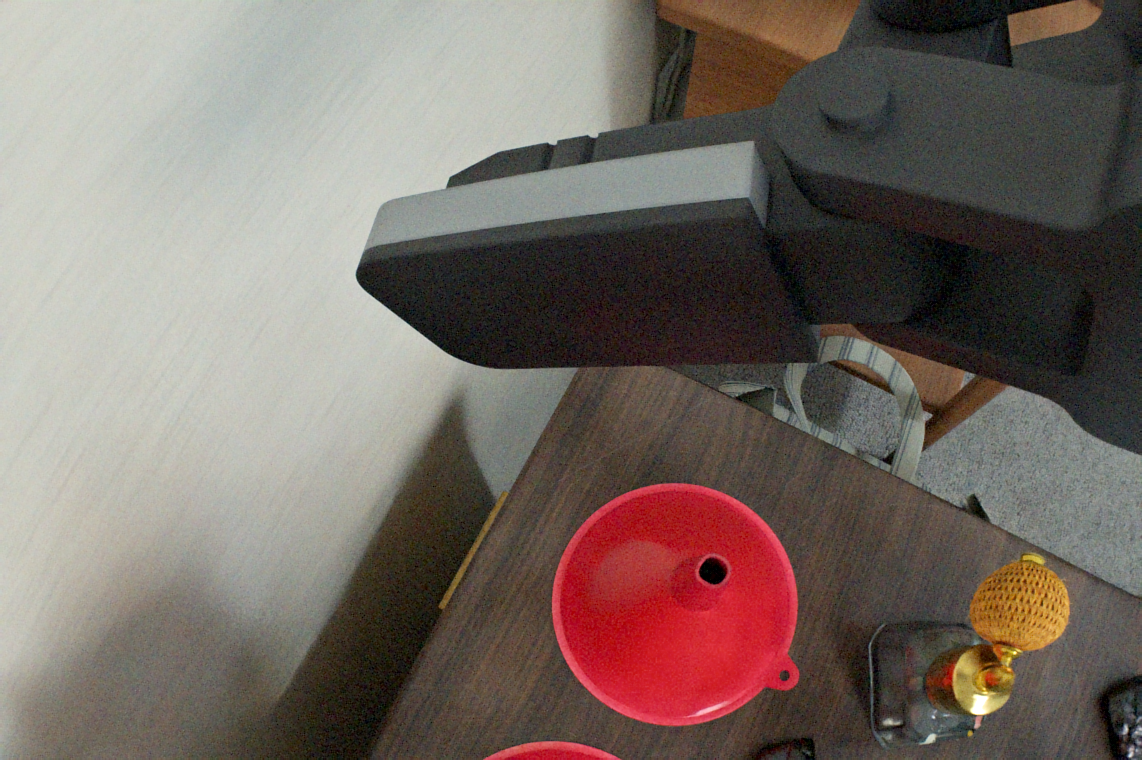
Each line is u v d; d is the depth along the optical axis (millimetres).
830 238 53
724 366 1030
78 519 222
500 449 736
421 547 630
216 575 327
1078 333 54
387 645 664
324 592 465
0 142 140
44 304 175
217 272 243
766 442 408
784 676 366
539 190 61
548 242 59
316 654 498
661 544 337
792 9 469
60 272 177
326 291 317
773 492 399
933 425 817
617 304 66
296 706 502
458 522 710
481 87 359
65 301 183
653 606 320
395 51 277
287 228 270
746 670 350
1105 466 977
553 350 77
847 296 60
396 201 69
